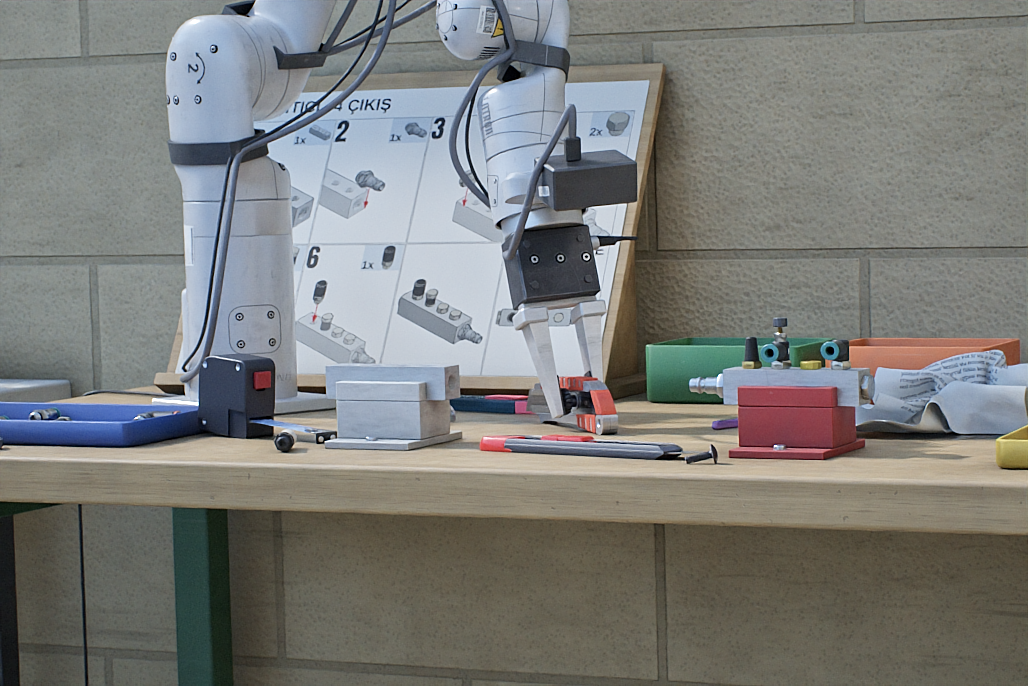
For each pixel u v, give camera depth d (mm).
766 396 2046
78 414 2400
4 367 2963
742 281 2619
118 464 2141
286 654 2848
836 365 2042
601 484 1978
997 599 2541
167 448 2210
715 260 2628
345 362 2621
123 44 2875
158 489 2128
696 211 2633
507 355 2557
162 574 2902
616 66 2641
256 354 2464
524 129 2275
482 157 2656
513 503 2007
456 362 2575
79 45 2897
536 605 2730
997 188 2514
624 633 2694
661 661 2680
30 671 2978
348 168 2711
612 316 2532
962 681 2560
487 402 2435
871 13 2550
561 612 2719
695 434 2210
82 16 2893
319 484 2071
